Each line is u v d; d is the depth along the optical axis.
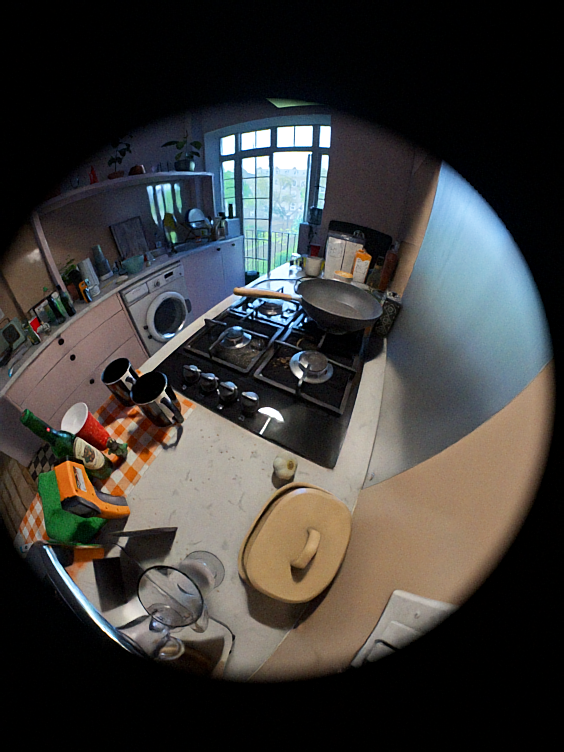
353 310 0.601
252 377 0.467
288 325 0.603
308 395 0.437
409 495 0.163
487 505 0.059
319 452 0.355
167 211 1.391
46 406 0.779
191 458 0.352
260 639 0.145
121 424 0.388
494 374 0.094
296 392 0.422
